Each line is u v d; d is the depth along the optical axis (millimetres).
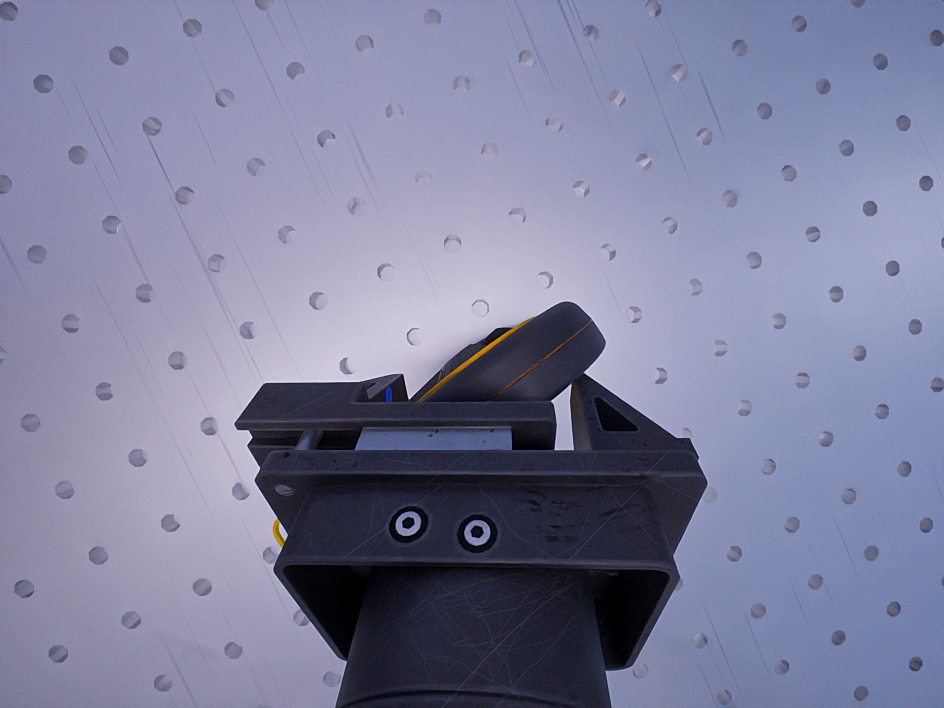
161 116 267
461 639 70
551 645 73
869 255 307
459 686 65
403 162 280
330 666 283
